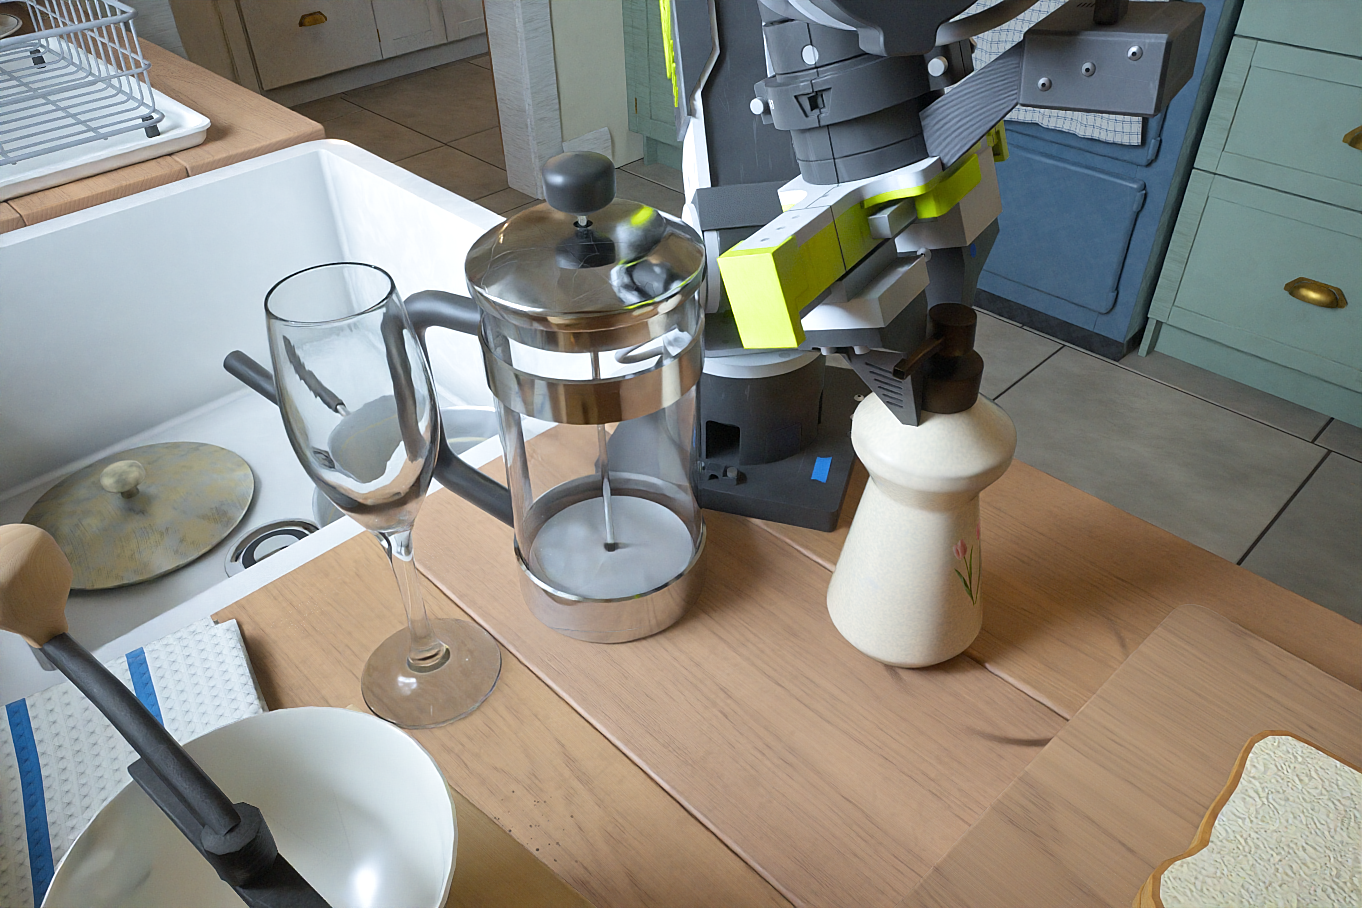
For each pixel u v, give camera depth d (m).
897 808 0.415
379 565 0.536
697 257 0.402
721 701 0.460
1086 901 0.357
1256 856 0.342
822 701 0.459
